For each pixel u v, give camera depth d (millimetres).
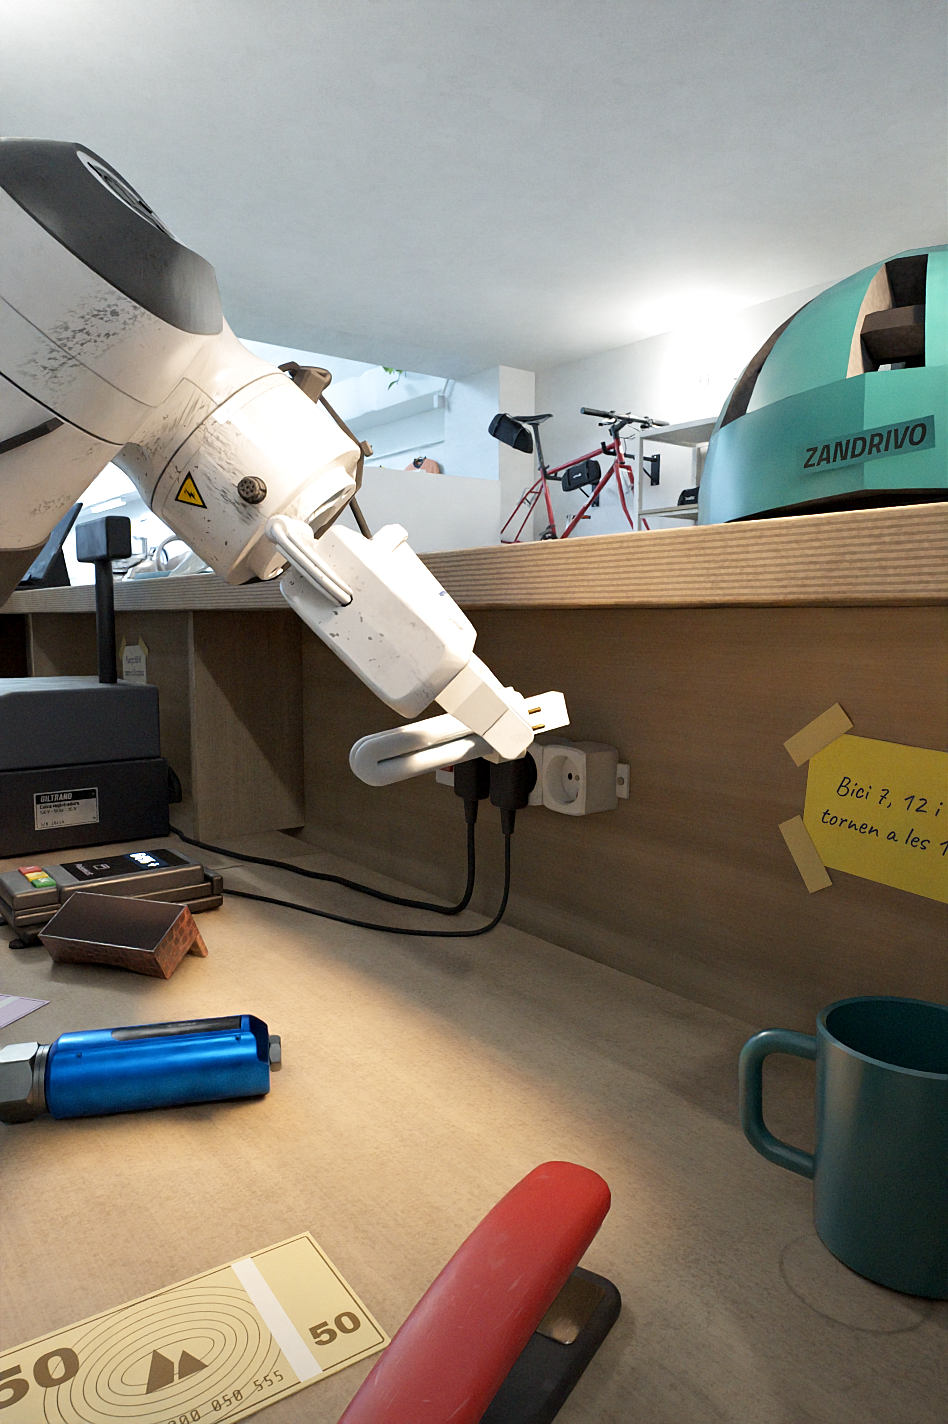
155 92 2604
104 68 2490
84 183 300
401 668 338
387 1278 384
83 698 1081
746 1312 366
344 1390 328
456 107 2677
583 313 4484
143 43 2382
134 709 1117
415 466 6528
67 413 316
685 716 705
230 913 858
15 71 2505
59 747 1069
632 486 4616
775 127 2783
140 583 1152
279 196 3245
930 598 382
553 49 2403
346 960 741
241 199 3269
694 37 2352
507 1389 319
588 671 785
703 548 470
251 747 1161
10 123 2769
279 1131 494
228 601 943
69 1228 415
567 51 2412
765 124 2766
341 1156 471
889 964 588
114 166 3032
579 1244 327
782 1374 336
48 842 1065
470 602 625
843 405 430
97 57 2442
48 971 716
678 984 727
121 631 1776
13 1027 618
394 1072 558
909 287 457
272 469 387
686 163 3004
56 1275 386
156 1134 491
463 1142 484
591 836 794
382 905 882
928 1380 333
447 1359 279
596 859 791
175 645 1552
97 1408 320
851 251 3720
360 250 3721
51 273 291
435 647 337
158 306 314
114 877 814
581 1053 583
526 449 5126
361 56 2435
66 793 1072
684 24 2301
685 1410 320
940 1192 364
